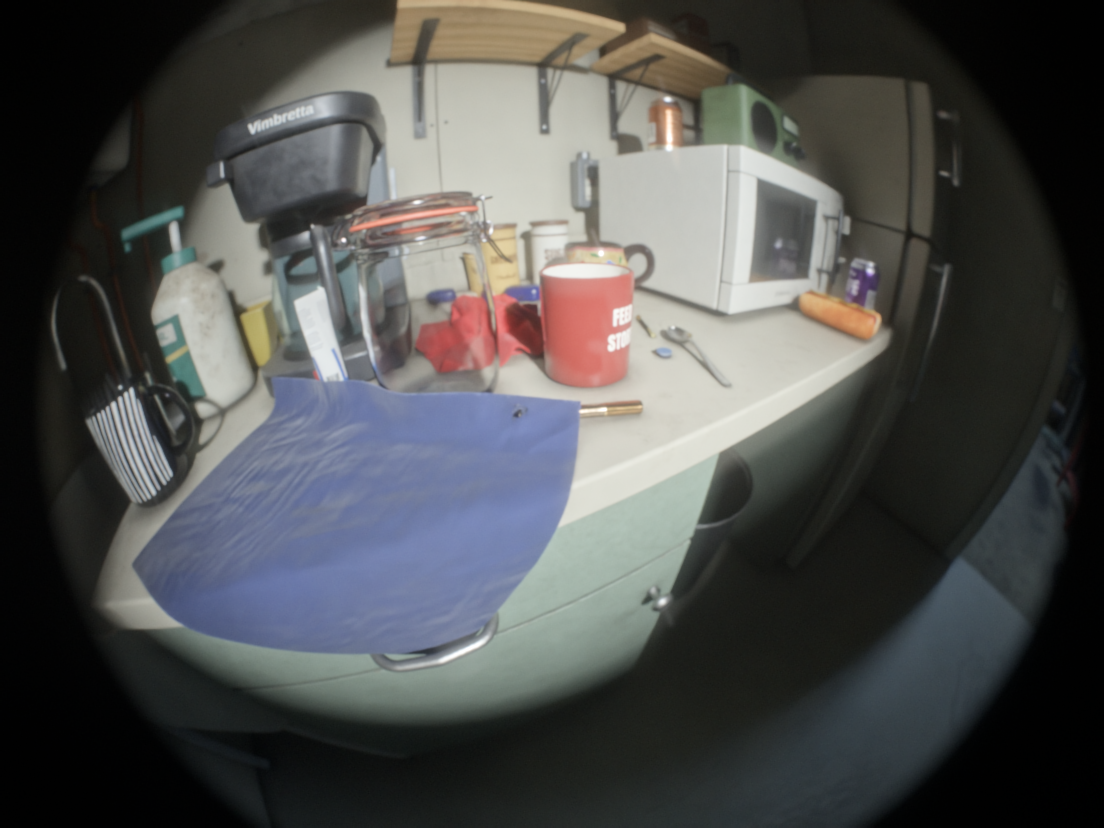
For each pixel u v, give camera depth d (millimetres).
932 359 830
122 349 299
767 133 417
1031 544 517
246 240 427
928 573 768
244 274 453
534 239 607
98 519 248
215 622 113
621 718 658
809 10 542
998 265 452
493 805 437
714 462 323
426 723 376
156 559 113
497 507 189
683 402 280
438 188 569
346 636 167
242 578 128
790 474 862
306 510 180
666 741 582
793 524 873
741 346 384
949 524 789
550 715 676
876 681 531
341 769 438
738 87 363
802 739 478
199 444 237
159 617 94
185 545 133
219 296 264
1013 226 330
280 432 255
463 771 516
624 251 475
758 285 457
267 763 346
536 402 238
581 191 655
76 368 230
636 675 766
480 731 511
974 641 413
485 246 571
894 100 298
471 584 192
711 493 1001
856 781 279
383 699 283
